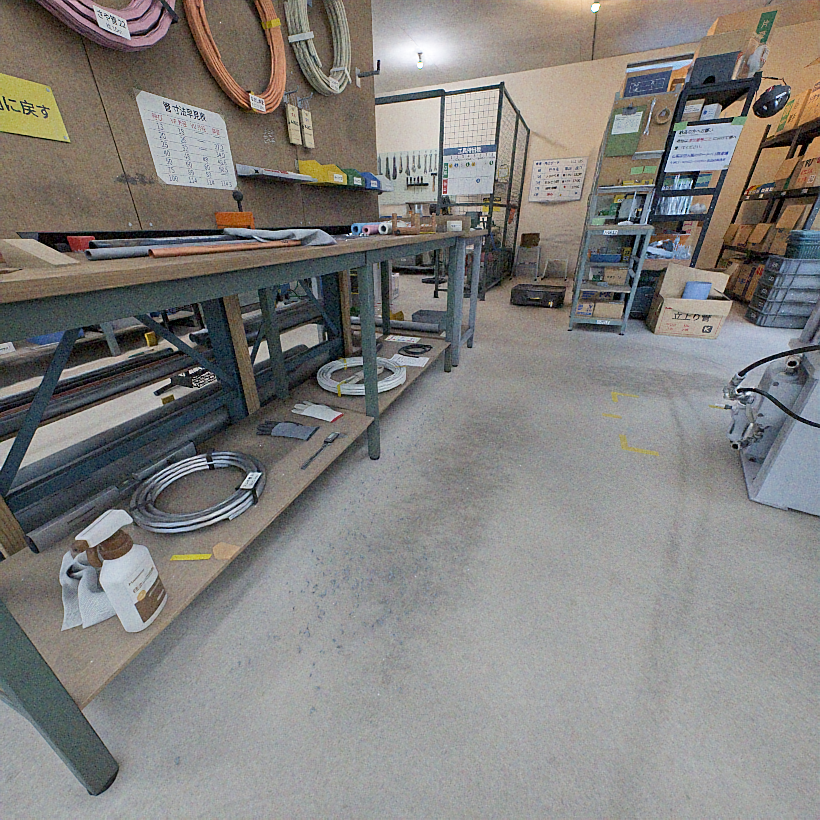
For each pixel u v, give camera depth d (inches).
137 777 27.75
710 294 124.94
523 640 35.87
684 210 138.26
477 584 41.27
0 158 31.56
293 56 58.35
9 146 31.93
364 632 36.65
